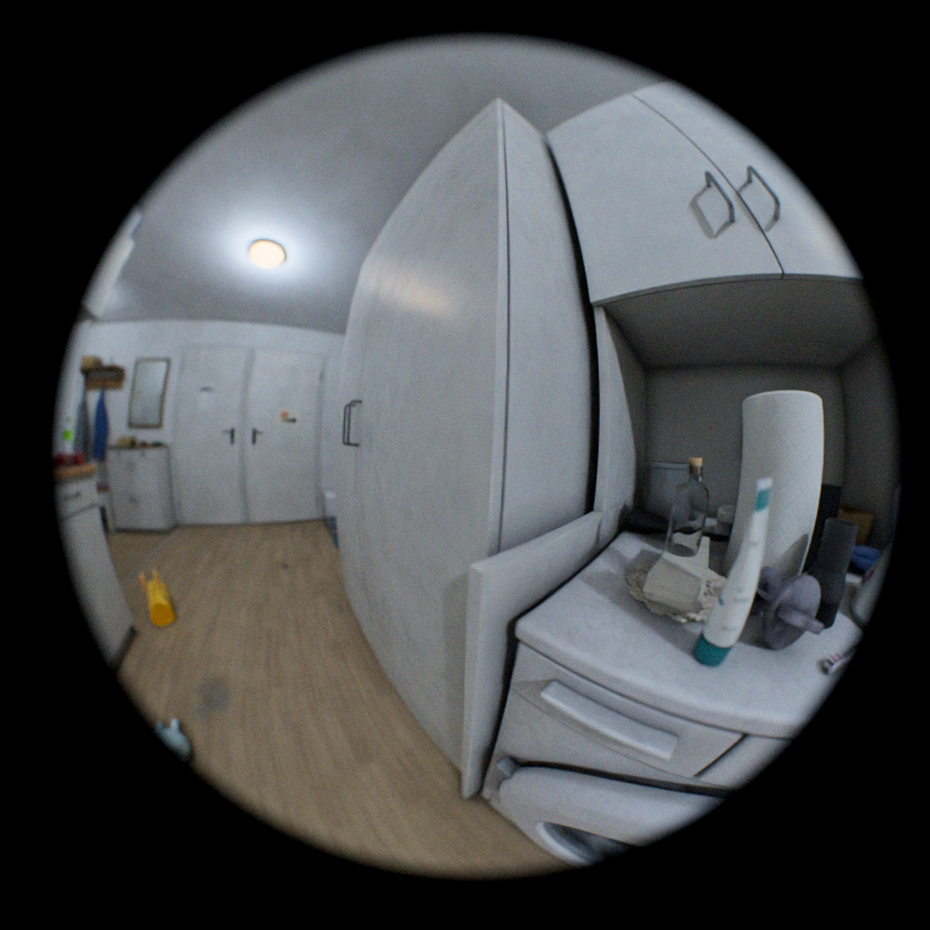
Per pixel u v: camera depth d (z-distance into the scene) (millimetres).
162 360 992
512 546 251
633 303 292
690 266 185
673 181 141
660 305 273
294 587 1153
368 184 647
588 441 368
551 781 95
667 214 179
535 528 278
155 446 954
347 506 823
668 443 529
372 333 599
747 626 90
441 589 298
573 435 328
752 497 153
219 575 941
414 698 451
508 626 196
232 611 720
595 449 392
